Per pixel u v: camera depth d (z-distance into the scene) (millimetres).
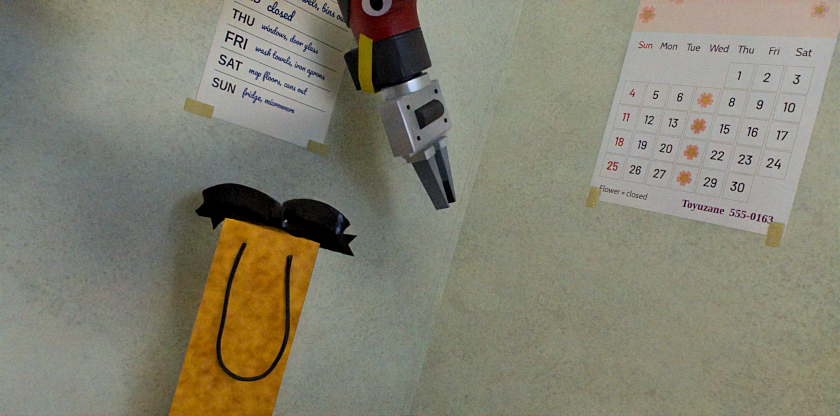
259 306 848
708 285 1072
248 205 891
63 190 883
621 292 1154
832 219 986
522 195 1307
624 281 1154
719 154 1097
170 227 984
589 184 1227
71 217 895
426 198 1303
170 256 991
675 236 1117
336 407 1244
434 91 1050
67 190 886
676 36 1177
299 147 1102
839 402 940
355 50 999
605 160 1214
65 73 862
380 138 1207
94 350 943
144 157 944
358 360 1259
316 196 1139
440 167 1054
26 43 829
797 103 1041
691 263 1094
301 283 855
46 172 866
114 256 939
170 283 998
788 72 1057
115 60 898
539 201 1282
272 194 1084
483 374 1285
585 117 1257
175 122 964
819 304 976
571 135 1267
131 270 958
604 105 1238
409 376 1353
